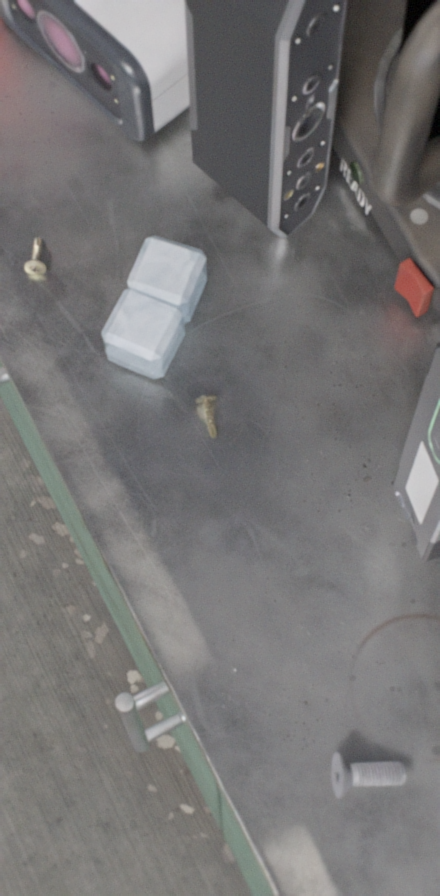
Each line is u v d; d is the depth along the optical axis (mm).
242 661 628
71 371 686
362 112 699
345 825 600
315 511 655
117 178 728
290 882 591
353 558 645
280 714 619
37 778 1491
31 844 1465
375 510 654
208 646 631
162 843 1462
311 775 608
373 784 599
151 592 642
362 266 704
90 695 1524
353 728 615
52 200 724
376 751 611
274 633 633
